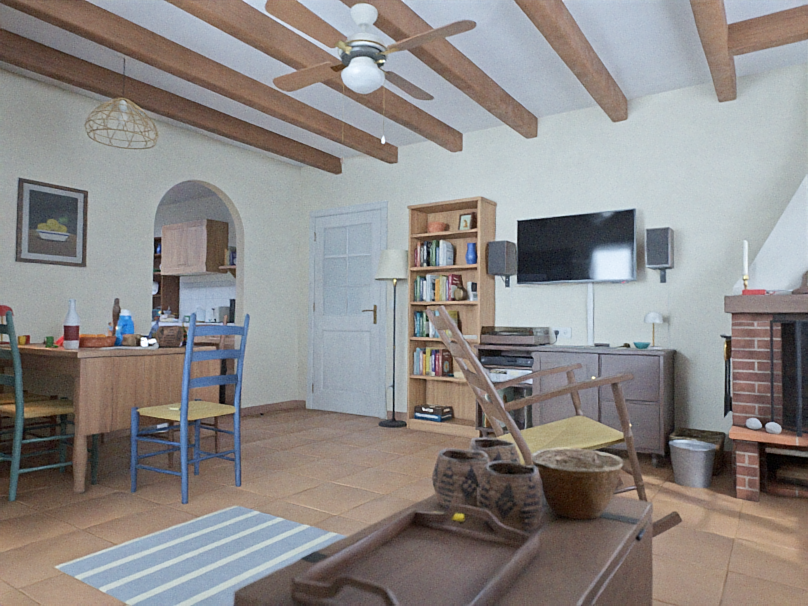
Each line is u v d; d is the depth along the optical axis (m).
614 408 3.726
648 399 3.609
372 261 5.493
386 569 1.056
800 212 3.213
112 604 1.811
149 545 2.275
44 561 2.127
